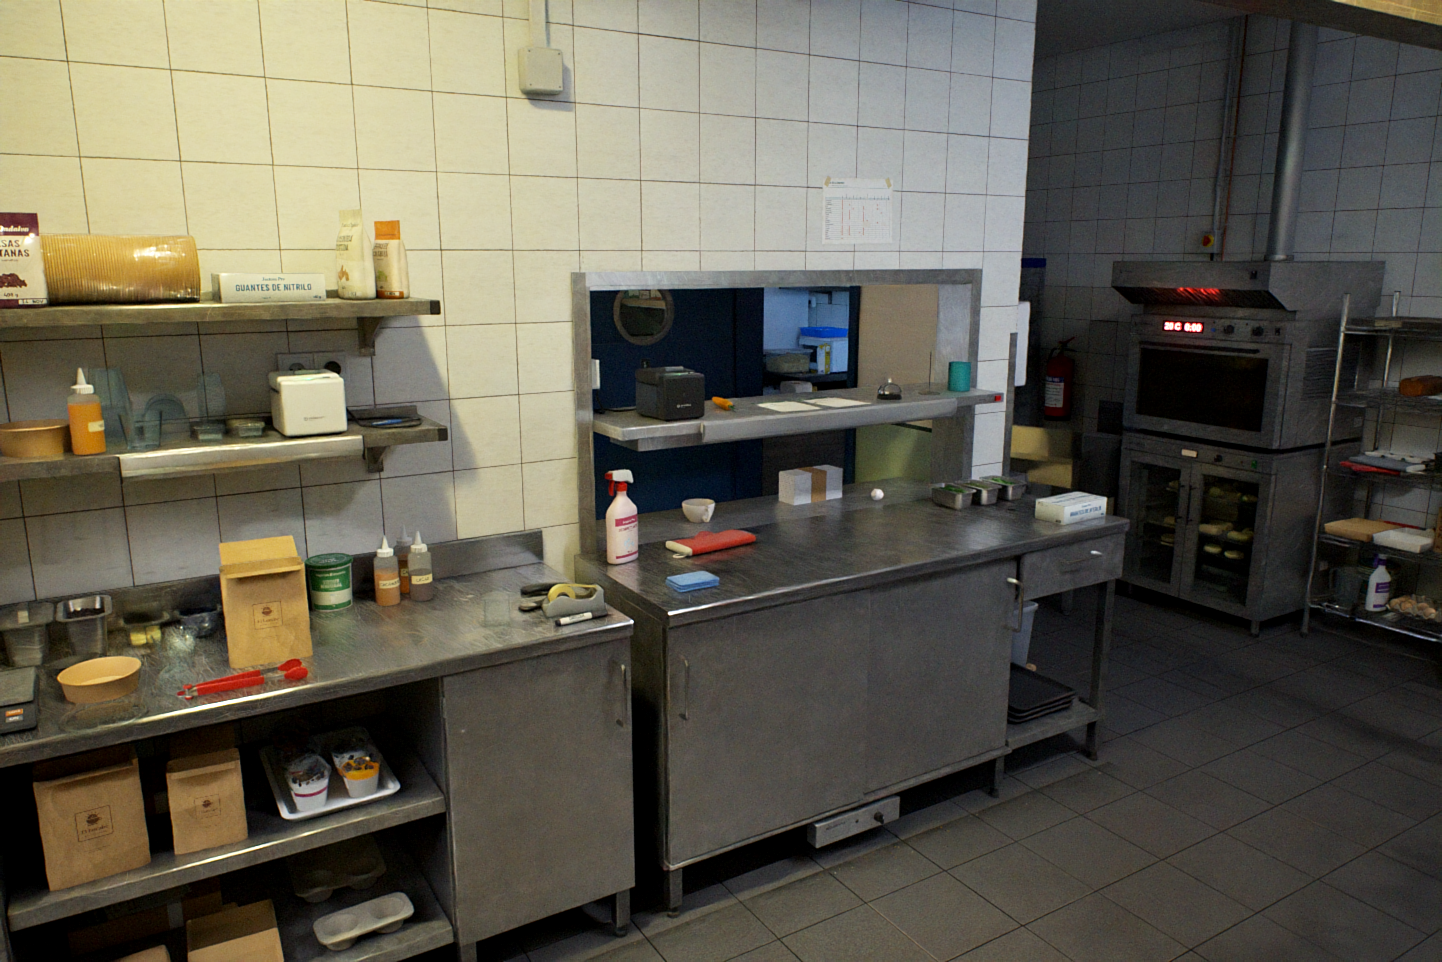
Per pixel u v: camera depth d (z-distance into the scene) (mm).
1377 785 3539
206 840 2190
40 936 2449
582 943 2727
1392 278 4851
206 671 2236
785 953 2687
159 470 2221
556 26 2785
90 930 2382
